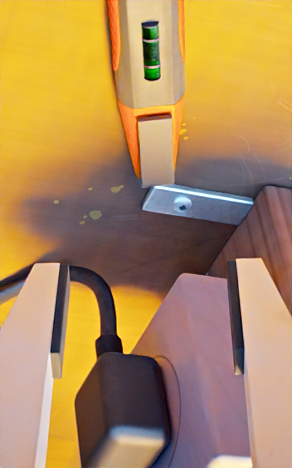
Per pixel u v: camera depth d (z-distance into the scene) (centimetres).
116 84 46.3
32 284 27.9
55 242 54.2
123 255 55.4
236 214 53.7
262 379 24.7
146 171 48.6
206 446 44.4
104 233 54.1
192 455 45.3
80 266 55.6
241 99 49.2
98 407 47.2
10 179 50.9
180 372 47.3
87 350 60.4
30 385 24.8
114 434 45.9
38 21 45.0
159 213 53.6
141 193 52.5
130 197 52.6
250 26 46.4
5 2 44.1
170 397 47.8
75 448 67.0
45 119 48.6
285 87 49.0
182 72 45.9
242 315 26.6
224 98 49.0
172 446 46.9
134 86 45.6
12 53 45.9
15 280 55.3
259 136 50.9
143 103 46.3
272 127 50.6
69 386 62.6
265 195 52.6
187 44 46.7
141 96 46.0
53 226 53.4
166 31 43.8
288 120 50.4
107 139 49.9
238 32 46.6
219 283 49.1
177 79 45.8
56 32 45.4
